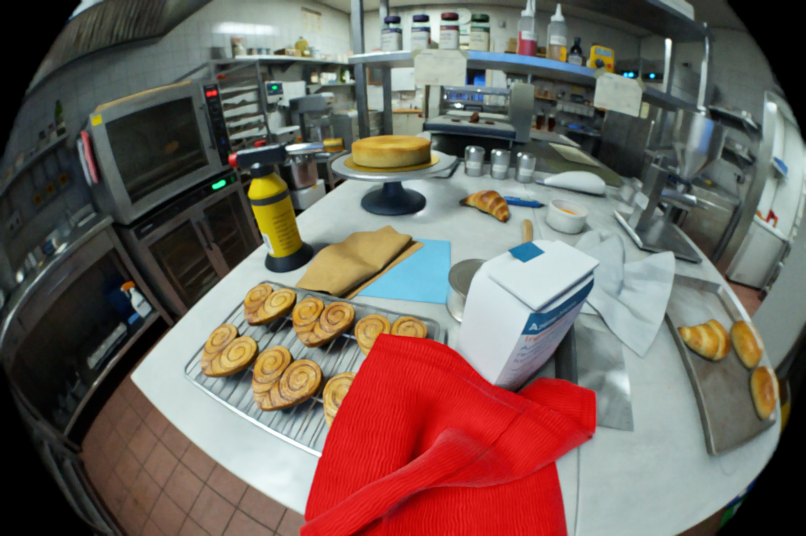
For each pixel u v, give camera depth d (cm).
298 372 24.6
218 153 132.8
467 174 86.2
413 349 24.9
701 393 17.8
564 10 219.4
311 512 15.4
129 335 104.7
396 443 19.1
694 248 49.1
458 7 276.8
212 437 20.2
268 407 21.1
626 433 19.1
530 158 75.6
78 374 68.3
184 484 63.0
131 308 122.9
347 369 26.4
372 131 373.0
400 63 69.2
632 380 24.2
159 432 79.2
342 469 17.4
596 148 300.7
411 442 19.8
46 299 46.1
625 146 223.4
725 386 17.9
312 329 29.5
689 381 21.4
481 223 57.3
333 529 12.8
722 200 110.7
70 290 83.1
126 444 66.2
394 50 64.2
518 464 17.9
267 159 34.4
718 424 14.2
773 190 98.1
